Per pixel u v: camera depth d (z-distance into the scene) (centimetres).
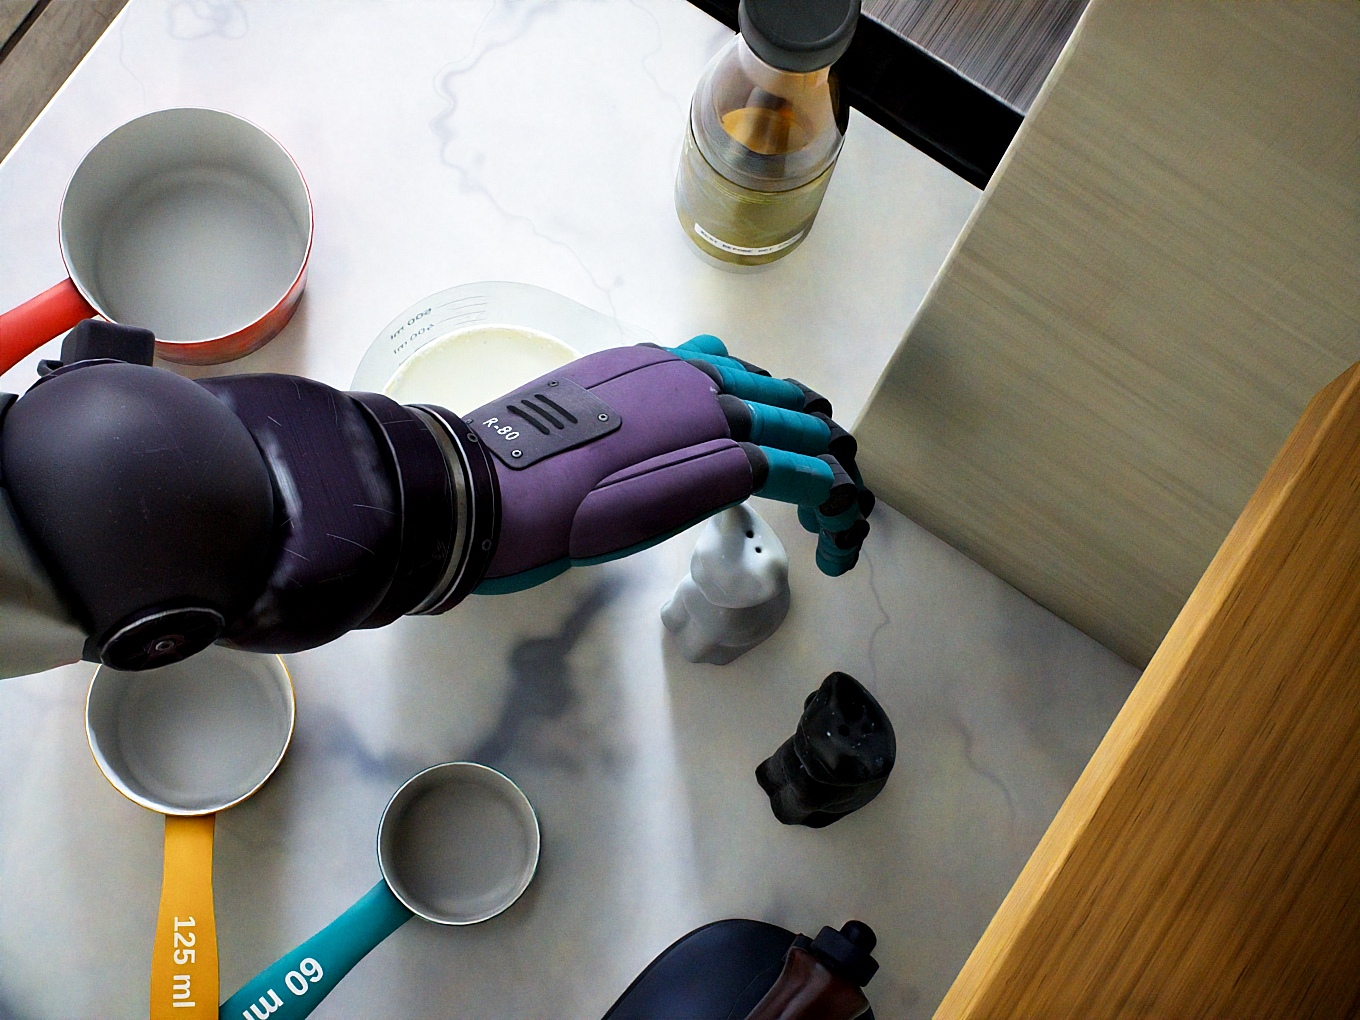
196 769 89.0
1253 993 41.4
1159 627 86.4
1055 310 67.2
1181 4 49.6
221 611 60.2
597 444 69.1
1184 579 80.4
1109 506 78.5
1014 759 91.7
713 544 82.3
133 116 94.7
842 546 74.9
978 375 75.1
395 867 88.1
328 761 89.7
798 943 82.5
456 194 95.0
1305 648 42.8
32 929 87.6
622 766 90.5
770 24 76.0
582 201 95.3
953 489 86.6
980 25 97.4
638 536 68.6
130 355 70.4
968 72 96.9
